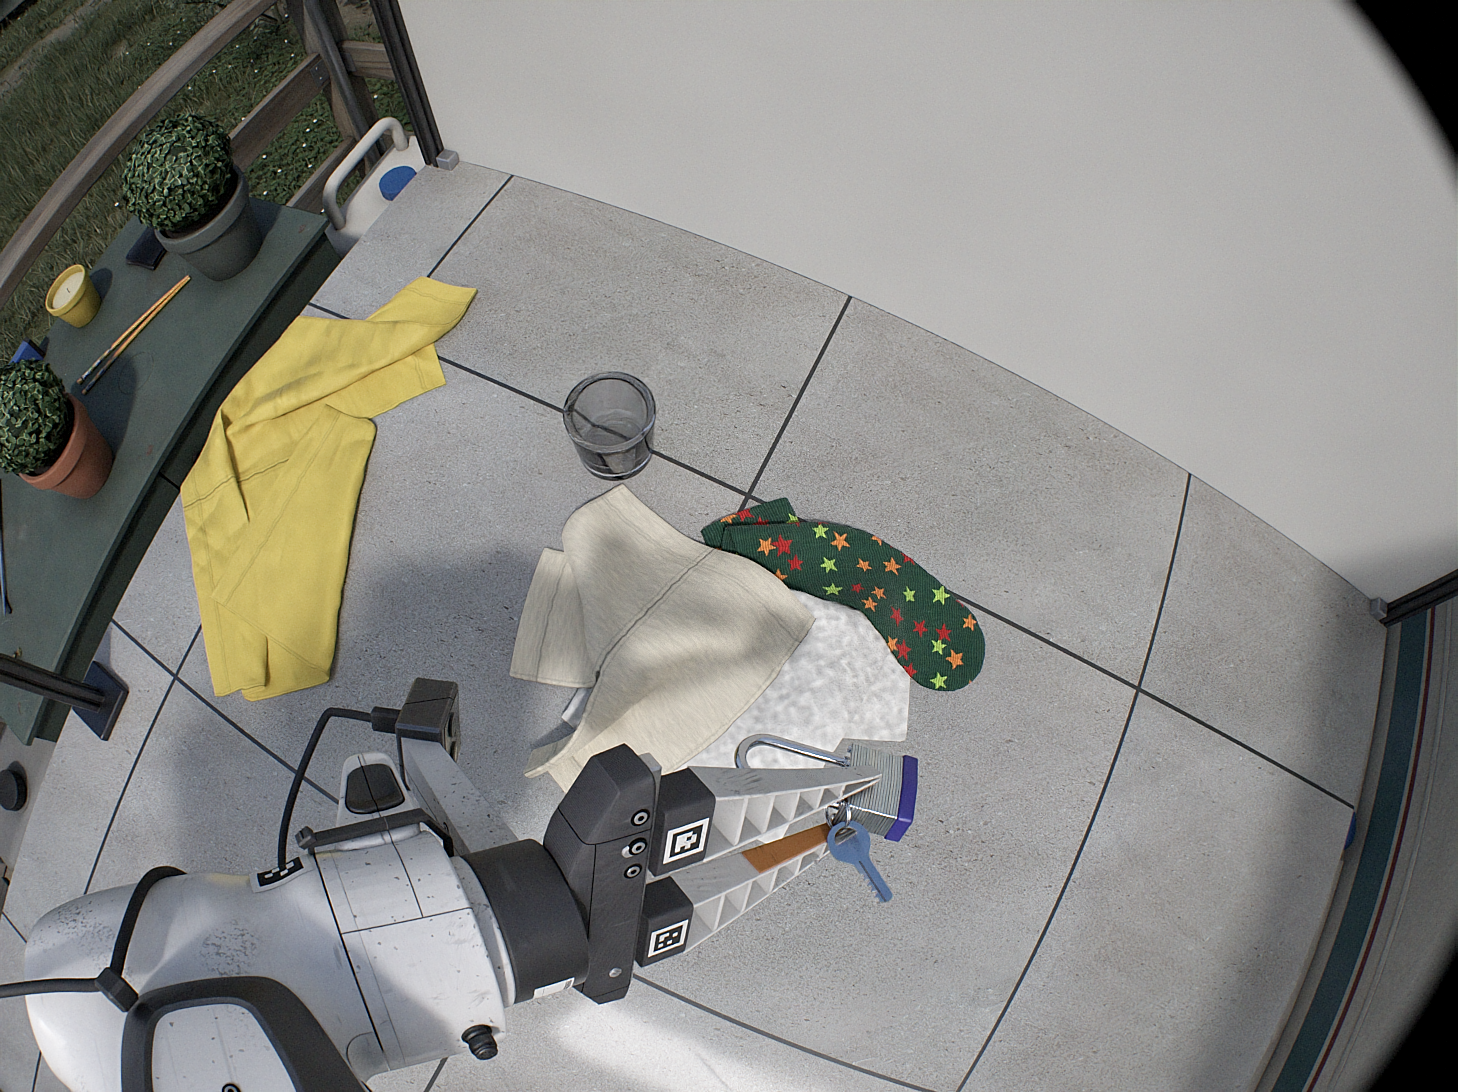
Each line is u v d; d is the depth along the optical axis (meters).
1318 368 0.474
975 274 0.638
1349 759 0.591
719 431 0.711
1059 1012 0.541
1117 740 0.616
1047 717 0.625
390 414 0.724
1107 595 0.657
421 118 0.749
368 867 0.244
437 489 0.699
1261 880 0.562
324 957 0.212
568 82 0.644
